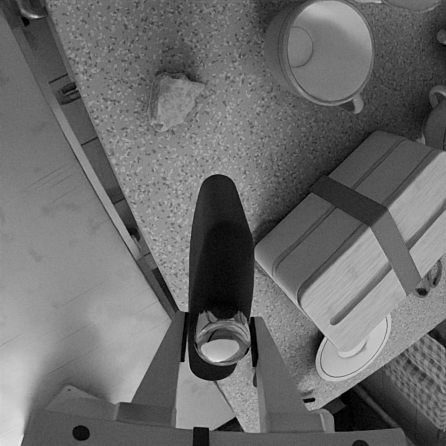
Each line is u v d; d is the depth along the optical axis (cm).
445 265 57.7
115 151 35.0
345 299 37.4
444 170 36.8
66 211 47.6
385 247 36.8
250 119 38.5
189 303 23.1
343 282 36.5
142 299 55.4
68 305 51.7
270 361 19.6
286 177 42.1
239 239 21.3
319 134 41.8
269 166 40.9
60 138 44.5
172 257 40.5
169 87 32.9
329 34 36.2
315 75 37.4
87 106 33.0
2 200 44.2
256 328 22.0
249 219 42.2
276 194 42.3
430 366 95.4
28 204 45.6
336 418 164.8
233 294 21.7
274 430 15.4
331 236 37.5
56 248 48.6
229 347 20.0
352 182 40.3
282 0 35.4
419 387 106.0
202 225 23.7
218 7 33.7
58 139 44.5
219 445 13.7
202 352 20.0
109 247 51.2
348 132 43.0
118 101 33.6
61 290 50.7
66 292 51.0
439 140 42.0
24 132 42.7
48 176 45.4
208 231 21.8
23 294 48.9
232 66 36.1
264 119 39.0
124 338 56.5
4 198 44.2
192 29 33.6
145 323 56.8
